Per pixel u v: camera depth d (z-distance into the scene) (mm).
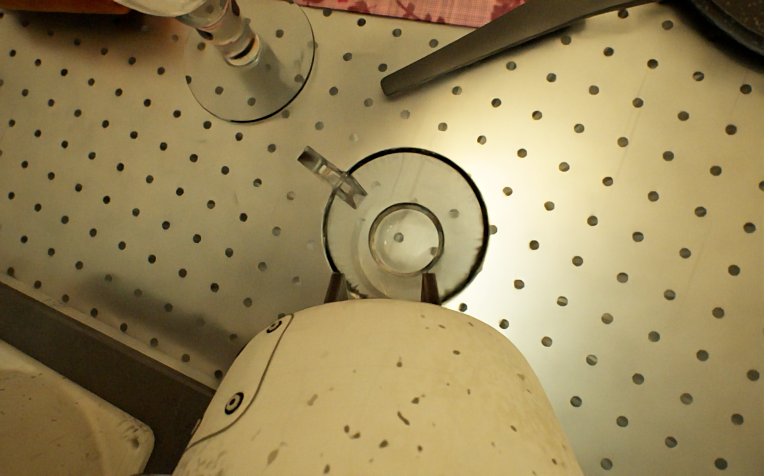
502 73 182
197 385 154
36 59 222
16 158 218
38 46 223
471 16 185
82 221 208
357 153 189
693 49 170
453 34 187
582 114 175
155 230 201
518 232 174
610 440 161
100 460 147
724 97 167
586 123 174
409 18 190
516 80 180
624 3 164
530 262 172
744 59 167
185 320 194
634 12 175
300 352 53
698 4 163
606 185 176
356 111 191
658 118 170
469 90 183
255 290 190
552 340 168
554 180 174
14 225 214
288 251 189
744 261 160
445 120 184
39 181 215
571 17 167
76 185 211
